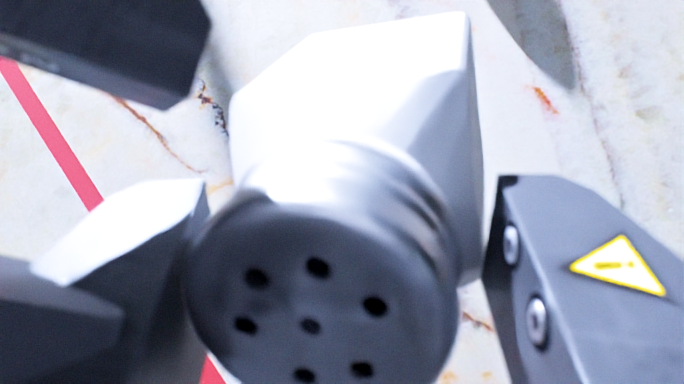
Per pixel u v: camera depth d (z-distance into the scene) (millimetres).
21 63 78
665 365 61
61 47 61
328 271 125
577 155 309
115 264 77
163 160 338
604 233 81
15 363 61
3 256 80
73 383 61
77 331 63
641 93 310
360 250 68
